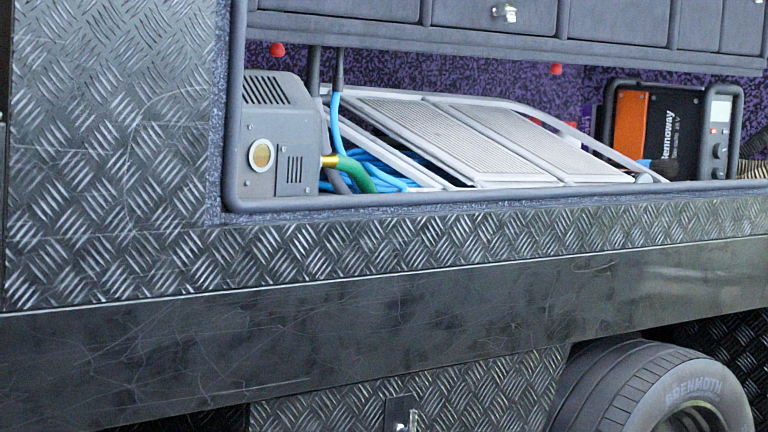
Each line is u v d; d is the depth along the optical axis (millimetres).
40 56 1494
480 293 2111
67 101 1527
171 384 1681
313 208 1849
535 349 2271
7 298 1501
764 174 2936
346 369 1909
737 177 2973
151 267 1641
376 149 2275
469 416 2155
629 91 2971
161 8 1606
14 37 1468
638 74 3856
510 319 2176
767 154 3610
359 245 1904
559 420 2542
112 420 1621
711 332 3115
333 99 2096
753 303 2775
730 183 2678
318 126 1937
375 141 2415
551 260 2239
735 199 2676
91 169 1561
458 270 2065
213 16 1665
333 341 1883
